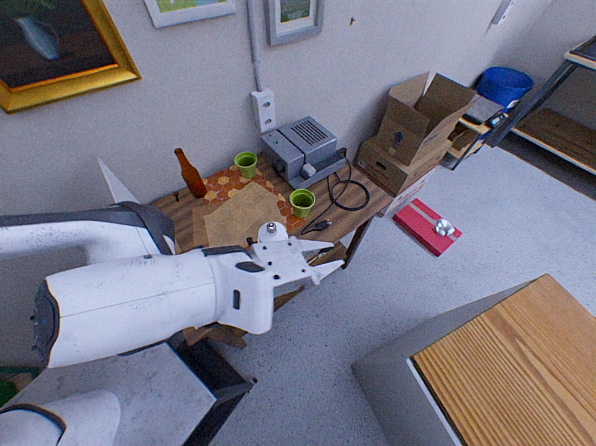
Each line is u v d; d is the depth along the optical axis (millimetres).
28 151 615
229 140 983
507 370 645
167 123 783
